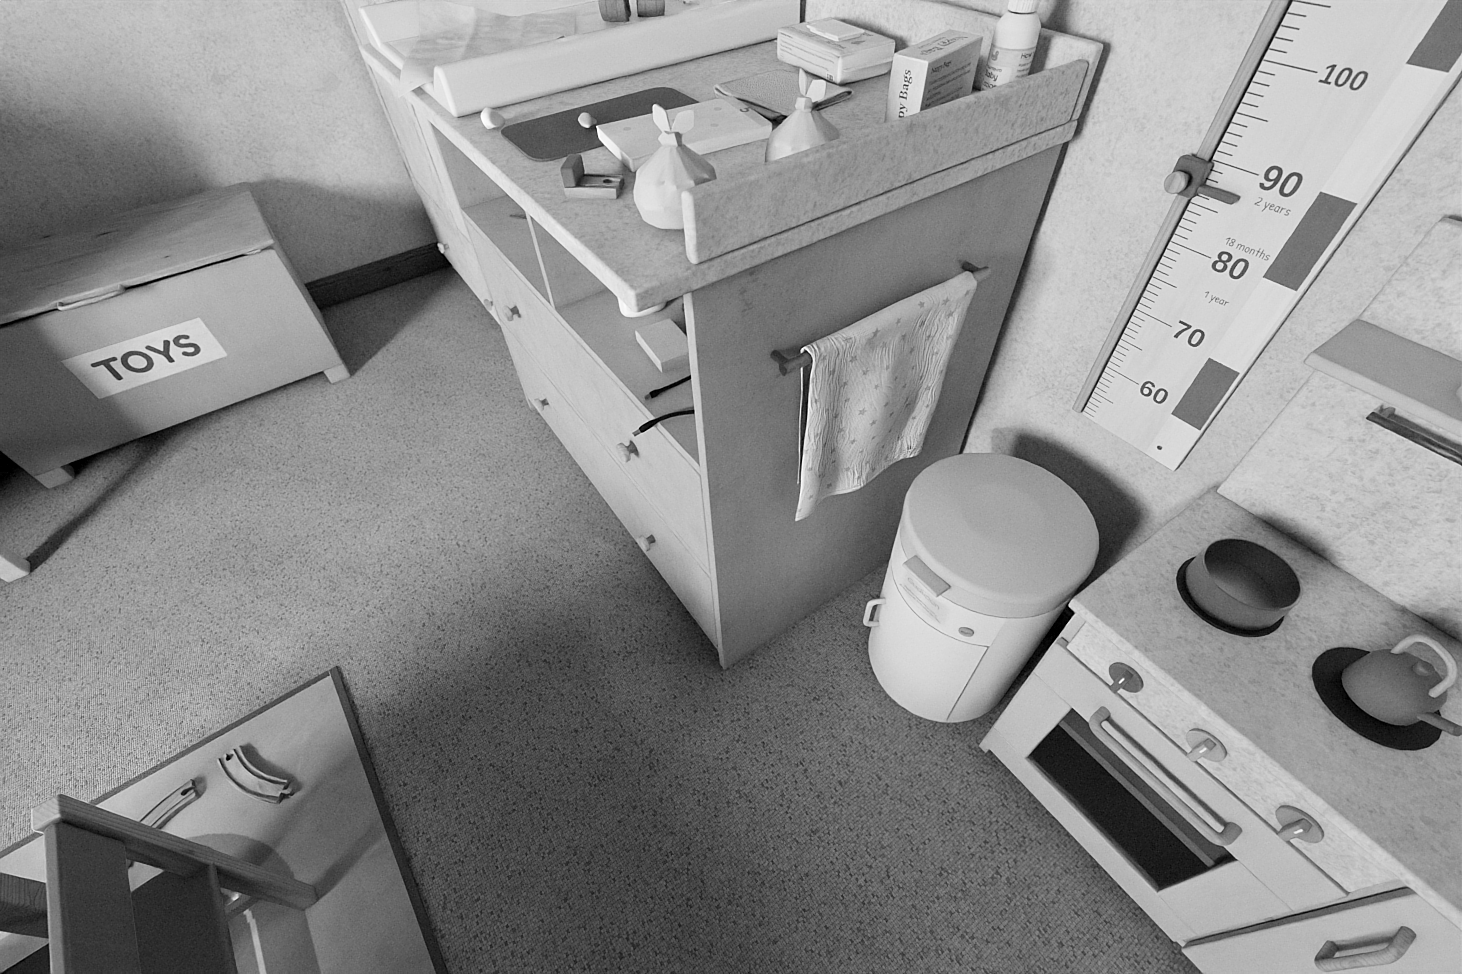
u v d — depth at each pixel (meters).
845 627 1.366
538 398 1.570
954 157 0.743
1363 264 0.691
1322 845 0.665
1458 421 0.579
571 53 0.933
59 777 1.209
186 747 1.240
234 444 1.796
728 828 1.118
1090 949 0.991
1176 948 0.989
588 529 1.560
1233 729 0.685
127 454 1.782
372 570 1.500
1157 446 0.964
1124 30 0.774
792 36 0.982
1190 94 0.749
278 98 1.846
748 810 1.136
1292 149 0.685
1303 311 0.753
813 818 1.124
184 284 1.602
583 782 1.175
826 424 0.880
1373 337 0.660
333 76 1.886
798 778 1.169
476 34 1.099
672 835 1.113
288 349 1.831
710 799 1.150
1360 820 0.624
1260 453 0.825
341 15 1.815
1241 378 0.829
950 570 0.910
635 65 0.994
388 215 2.190
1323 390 0.738
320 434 1.812
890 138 0.668
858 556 1.351
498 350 2.046
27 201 1.686
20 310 1.451
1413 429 0.687
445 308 2.213
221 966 0.776
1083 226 0.922
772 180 0.614
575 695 1.285
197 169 1.839
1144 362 0.923
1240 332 0.805
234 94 1.788
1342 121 0.644
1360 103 0.628
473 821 1.137
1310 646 0.743
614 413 1.115
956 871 1.065
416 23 1.113
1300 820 0.660
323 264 2.168
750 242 0.647
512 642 1.366
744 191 0.604
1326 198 0.681
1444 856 0.602
